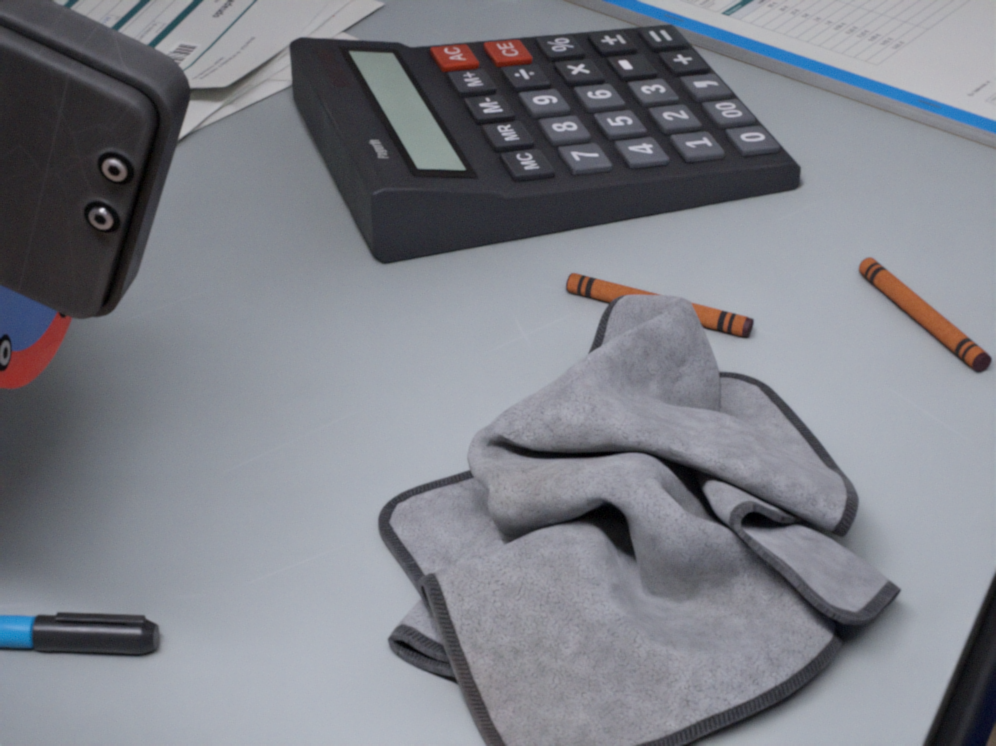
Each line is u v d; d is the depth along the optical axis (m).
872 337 0.810
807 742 0.630
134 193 0.190
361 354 0.802
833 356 0.799
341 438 0.758
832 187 0.906
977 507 0.723
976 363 0.785
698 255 0.860
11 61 0.183
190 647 0.666
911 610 0.679
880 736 0.632
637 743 0.626
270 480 0.737
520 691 0.640
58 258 0.197
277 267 0.854
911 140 0.940
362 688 0.650
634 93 0.937
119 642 0.657
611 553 0.673
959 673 0.672
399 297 0.835
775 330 0.814
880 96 0.961
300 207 0.894
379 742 0.631
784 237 0.872
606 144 0.899
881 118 0.958
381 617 0.677
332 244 0.869
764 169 0.891
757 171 0.891
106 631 0.657
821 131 0.948
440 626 0.643
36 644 0.659
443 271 0.851
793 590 0.653
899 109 0.957
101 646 0.658
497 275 0.848
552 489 0.663
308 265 0.856
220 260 0.859
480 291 0.839
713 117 0.921
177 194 0.904
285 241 0.871
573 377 0.693
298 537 0.711
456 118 0.910
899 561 0.699
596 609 0.644
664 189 0.880
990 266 0.852
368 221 0.849
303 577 0.694
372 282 0.845
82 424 0.766
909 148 0.934
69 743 0.631
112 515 0.722
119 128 0.184
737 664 0.635
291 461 0.746
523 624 0.650
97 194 0.190
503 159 0.876
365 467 0.743
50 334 0.617
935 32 1.015
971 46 1.002
